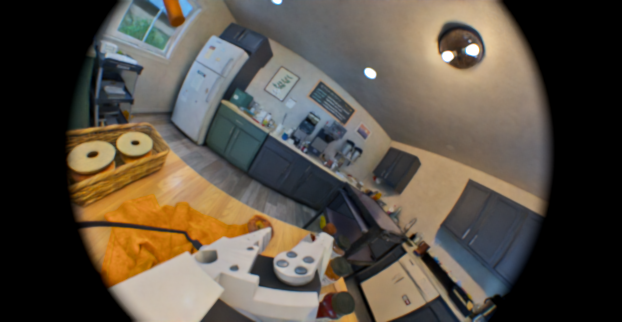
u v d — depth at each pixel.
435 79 0.571
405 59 0.670
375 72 1.145
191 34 0.709
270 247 0.257
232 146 1.590
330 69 1.752
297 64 1.873
